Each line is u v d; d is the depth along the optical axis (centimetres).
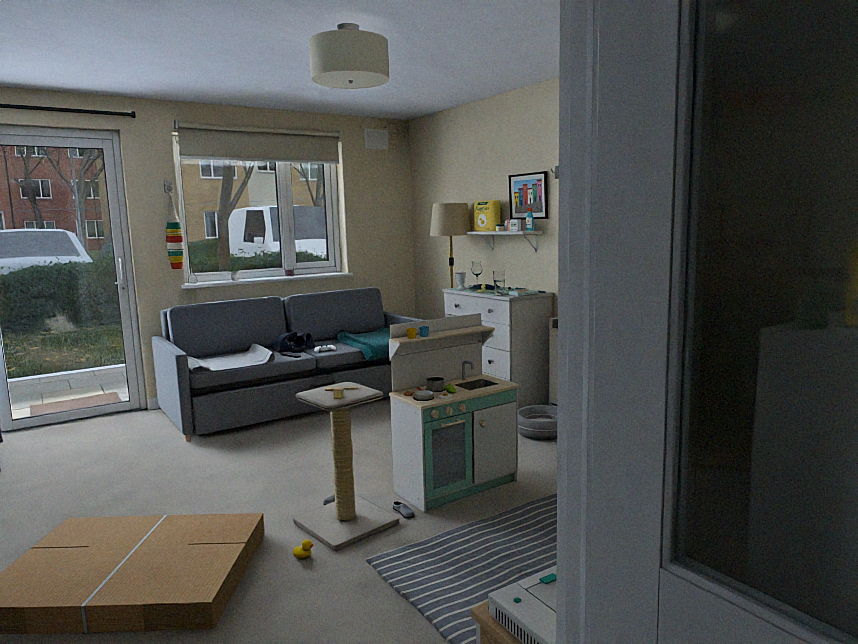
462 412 299.2
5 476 351.5
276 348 466.8
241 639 206.9
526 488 317.6
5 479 347.2
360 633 208.3
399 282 585.9
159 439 406.8
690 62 65.2
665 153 68.2
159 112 453.4
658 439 73.1
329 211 553.6
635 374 74.9
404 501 306.4
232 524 265.5
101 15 273.2
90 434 420.5
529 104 439.5
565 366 90.4
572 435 89.1
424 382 318.9
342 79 299.9
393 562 249.7
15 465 367.8
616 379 77.4
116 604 210.8
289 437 404.0
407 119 567.4
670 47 66.3
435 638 204.8
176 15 275.7
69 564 237.0
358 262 559.1
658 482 73.8
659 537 74.5
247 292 505.4
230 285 497.0
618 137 73.1
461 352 330.3
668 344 70.8
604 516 81.6
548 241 438.6
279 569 248.6
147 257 460.2
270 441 397.4
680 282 68.8
